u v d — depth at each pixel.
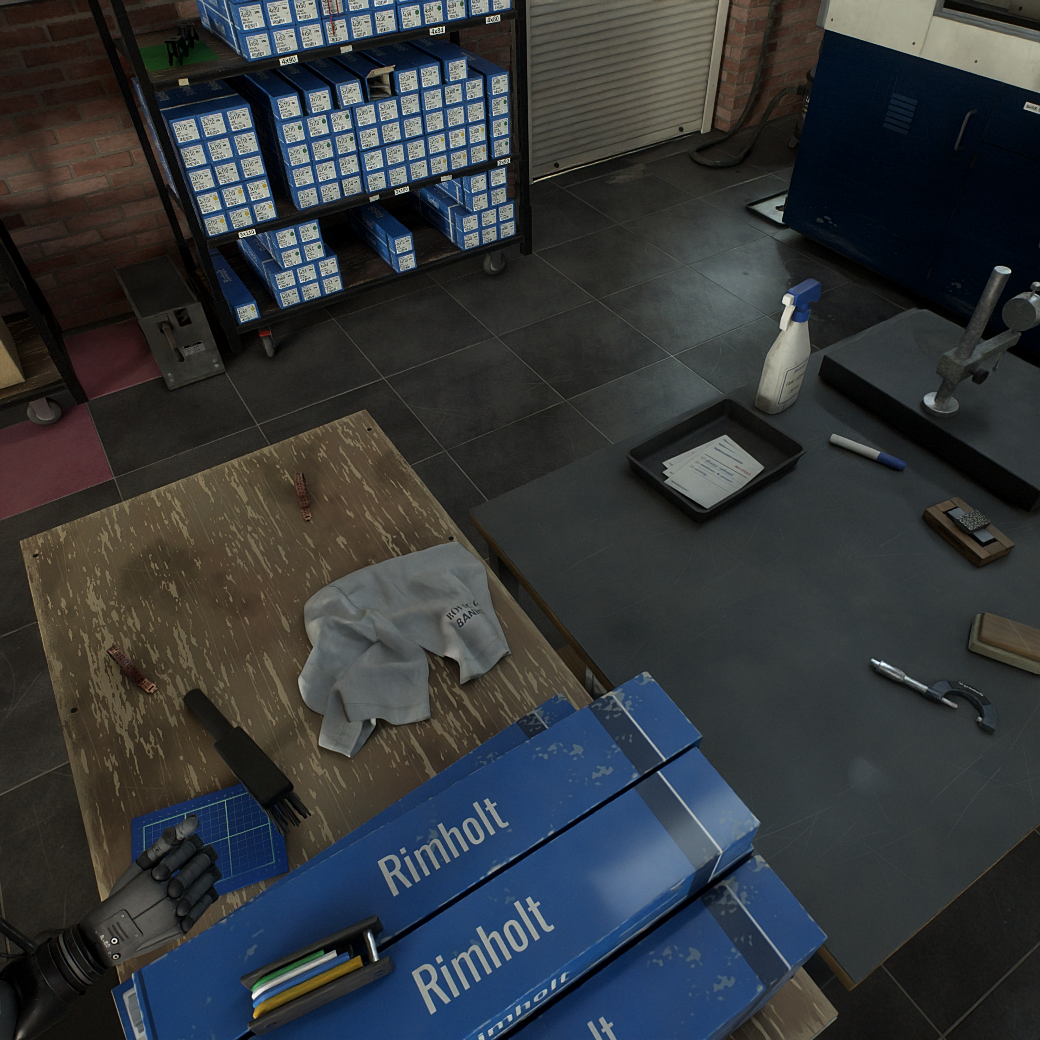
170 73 2.330
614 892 0.621
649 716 0.727
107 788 1.007
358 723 1.047
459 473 2.559
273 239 2.785
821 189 3.325
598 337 3.087
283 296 2.923
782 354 1.391
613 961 0.653
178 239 3.079
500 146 3.018
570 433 2.685
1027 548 1.233
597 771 0.691
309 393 2.883
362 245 3.292
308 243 2.840
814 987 0.831
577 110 3.994
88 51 2.696
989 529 1.234
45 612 1.209
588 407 2.782
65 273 3.086
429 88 2.731
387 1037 0.557
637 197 3.950
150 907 0.763
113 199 3.016
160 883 0.769
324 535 1.307
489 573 1.240
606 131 4.176
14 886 1.686
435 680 1.106
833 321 3.121
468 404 2.812
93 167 2.916
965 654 1.101
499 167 3.072
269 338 2.974
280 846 0.946
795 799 0.962
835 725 1.030
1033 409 1.374
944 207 2.894
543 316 3.204
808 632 1.134
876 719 1.035
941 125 2.782
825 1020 0.810
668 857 0.638
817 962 0.925
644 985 0.640
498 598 1.205
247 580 1.243
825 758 0.999
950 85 2.700
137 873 0.781
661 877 0.628
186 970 0.590
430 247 3.264
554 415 2.755
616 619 1.159
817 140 3.244
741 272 3.407
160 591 1.232
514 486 2.510
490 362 2.989
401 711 1.070
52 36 2.619
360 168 2.807
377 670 1.094
